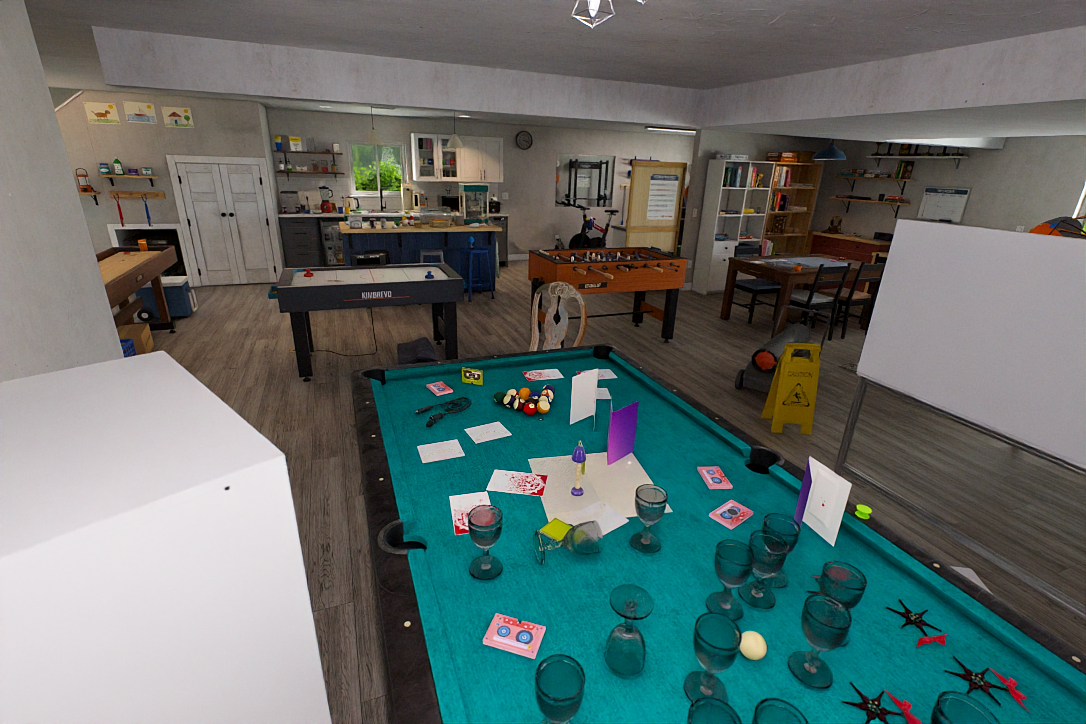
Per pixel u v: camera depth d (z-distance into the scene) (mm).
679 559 1395
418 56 3291
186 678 743
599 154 9619
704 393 4272
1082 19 2054
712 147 7165
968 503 2953
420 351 4691
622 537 1470
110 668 664
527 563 1362
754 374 4122
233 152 6664
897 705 1026
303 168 7766
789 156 7301
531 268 5241
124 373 1018
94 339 2148
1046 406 1995
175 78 2989
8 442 769
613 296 7324
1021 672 1110
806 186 7594
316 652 906
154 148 6352
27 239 1758
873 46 2608
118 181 6332
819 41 2548
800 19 2193
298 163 7868
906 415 4011
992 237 2102
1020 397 2070
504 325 5851
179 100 6284
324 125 7824
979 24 2171
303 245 7706
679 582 1318
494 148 8565
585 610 1225
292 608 845
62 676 627
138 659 687
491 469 1771
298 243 7710
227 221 6890
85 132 6065
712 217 7251
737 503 1622
